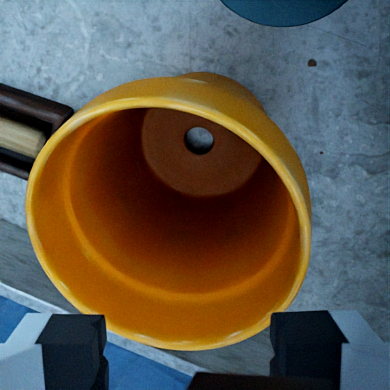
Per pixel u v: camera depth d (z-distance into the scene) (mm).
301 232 250
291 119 356
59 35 387
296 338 87
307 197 256
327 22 321
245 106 257
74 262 331
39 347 92
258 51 344
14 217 478
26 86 415
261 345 415
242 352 406
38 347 92
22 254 451
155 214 380
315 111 348
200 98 248
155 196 389
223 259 339
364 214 366
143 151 393
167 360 396
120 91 267
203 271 341
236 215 362
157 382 725
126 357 744
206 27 349
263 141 239
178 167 388
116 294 335
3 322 784
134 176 385
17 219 478
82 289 326
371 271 383
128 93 259
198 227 372
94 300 326
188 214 383
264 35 338
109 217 358
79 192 337
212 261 344
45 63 401
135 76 381
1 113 425
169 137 380
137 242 360
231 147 367
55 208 324
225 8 339
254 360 402
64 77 401
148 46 368
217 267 337
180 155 383
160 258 355
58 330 98
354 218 370
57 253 323
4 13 394
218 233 361
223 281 326
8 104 402
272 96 354
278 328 96
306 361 85
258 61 347
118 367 727
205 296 327
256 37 341
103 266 342
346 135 347
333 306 407
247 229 342
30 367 91
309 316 95
